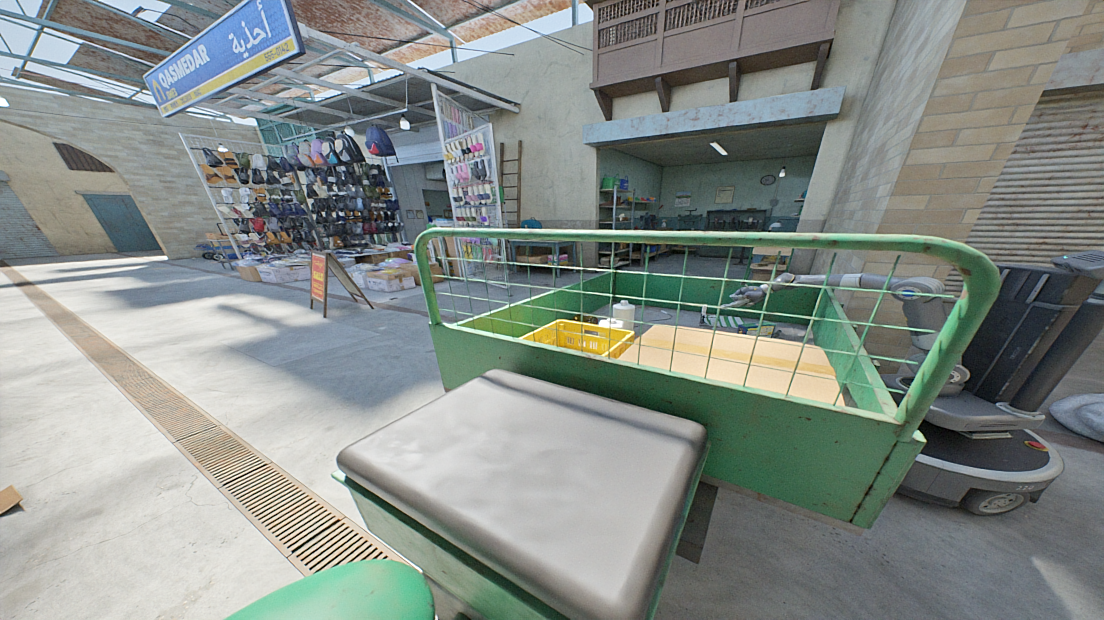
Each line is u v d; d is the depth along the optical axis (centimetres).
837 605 81.6
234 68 319.5
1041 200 289.2
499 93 488.8
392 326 290.6
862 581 86.8
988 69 125.4
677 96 385.7
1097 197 274.1
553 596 33.4
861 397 67.7
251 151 841.3
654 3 331.6
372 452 52.2
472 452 52.0
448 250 480.9
